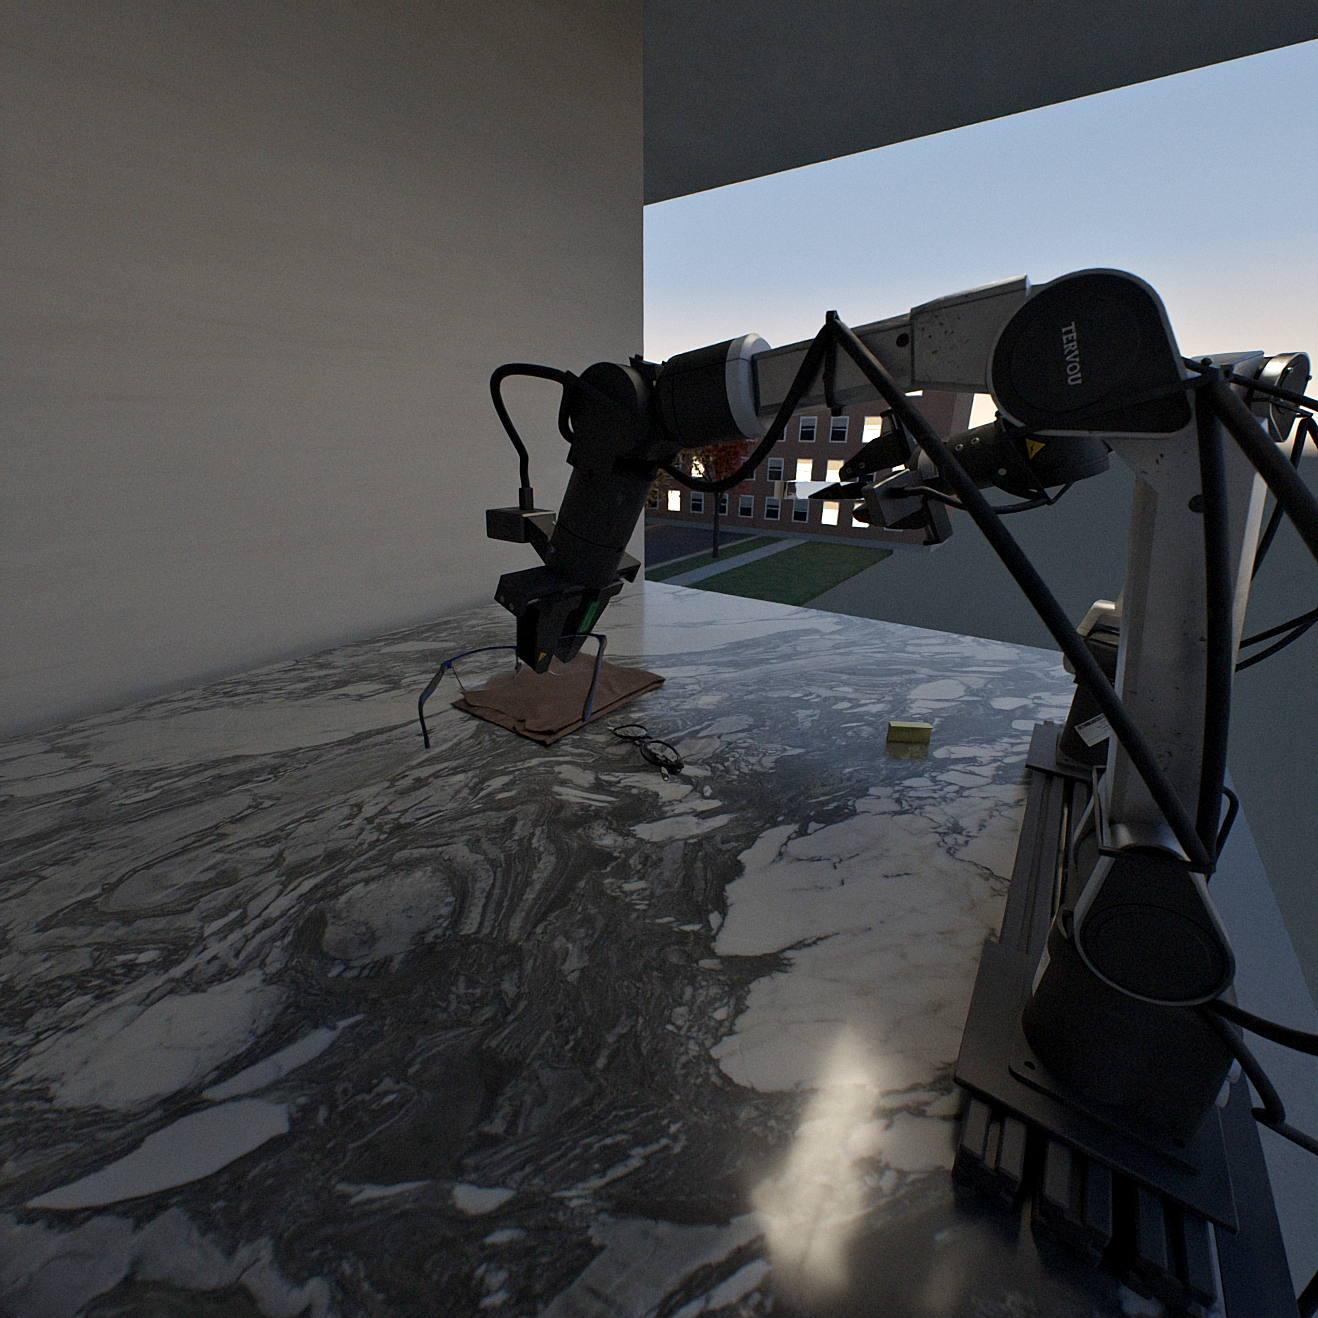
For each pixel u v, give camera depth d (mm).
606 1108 375
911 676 1041
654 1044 414
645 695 961
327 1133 360
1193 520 254
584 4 1438
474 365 1398
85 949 487
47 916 519
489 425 1466
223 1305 289
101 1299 291
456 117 1243
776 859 594
